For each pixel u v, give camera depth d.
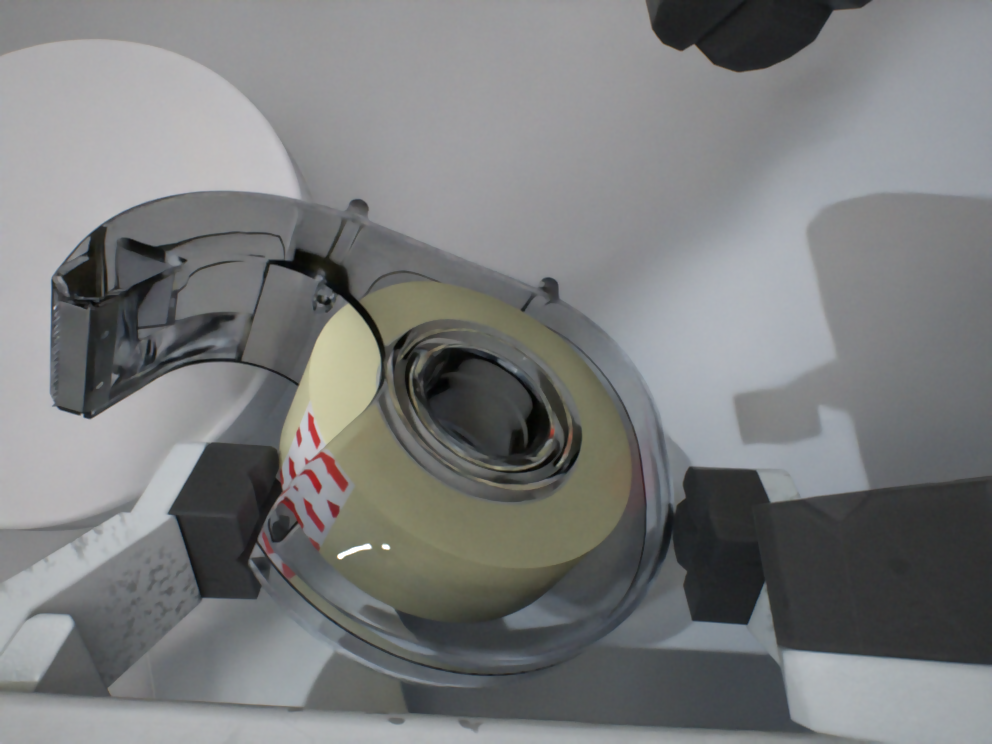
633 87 0.233
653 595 0.194
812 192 0.221
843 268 0.214
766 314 0.212
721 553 0.093
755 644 0.190
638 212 0.222
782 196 0.221
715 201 0.222
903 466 0.199
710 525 0.095
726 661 0.189
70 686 0.075
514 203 0.225
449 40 0.241
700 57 0.235
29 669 0.071
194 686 0.188
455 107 0.235
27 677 0.070
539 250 0.221
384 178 0.230
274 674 0.194
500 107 0.234
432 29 0.243
